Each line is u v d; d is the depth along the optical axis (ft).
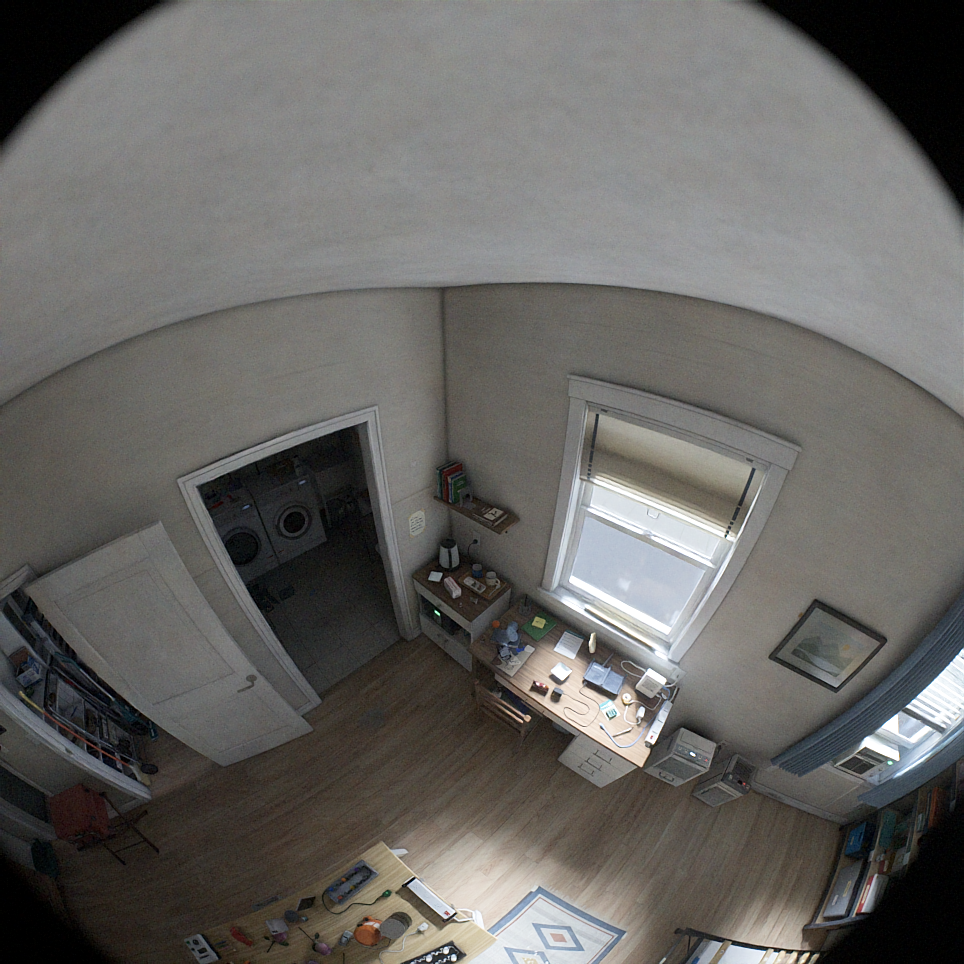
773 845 2.244
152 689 3.551
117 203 0.271
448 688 7.954
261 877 3.009
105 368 2.271
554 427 5.295
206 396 3.534
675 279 2.144
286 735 6.105
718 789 3.838
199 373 3.336
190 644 3.892
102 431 2.505
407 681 8.125
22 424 1.447
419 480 7.238
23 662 2.127
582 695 5.326
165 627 3.522
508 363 5.397
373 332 5.067
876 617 1.880
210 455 3.872
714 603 4.121
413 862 4.045
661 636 5.461
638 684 5.157
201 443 3.710
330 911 1.931
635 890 2.848
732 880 2.043
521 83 0.266
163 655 3.593
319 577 11.508
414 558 8.091
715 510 3.819
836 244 0.345
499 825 4.810
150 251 0.664
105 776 2.591
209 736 4.664
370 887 2.434
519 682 5.699
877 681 1.723
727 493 3.593
